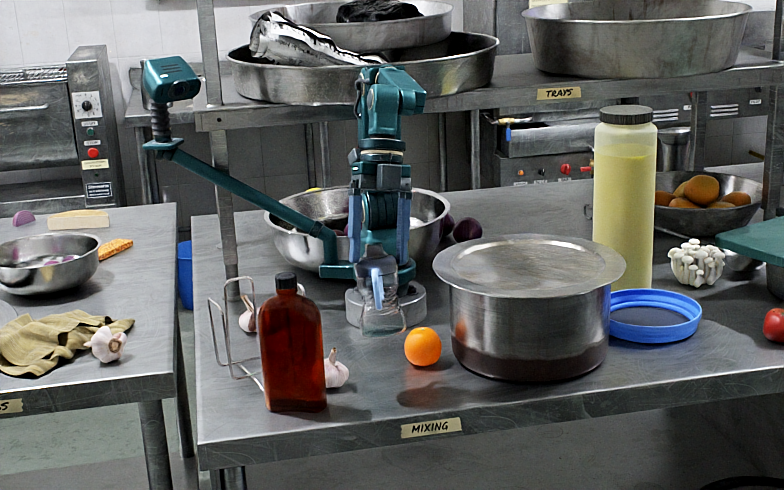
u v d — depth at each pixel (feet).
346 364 5.503
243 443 4.783
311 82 5.876
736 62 6.845
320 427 4.841
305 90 5.912
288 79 5.931
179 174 15.506
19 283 6.174
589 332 5.148
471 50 7.041
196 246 7.603
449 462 8.545
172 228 7.618
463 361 5.349
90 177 13.186
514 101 6.374
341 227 7.608
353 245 4.898
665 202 7.616
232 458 4.795
